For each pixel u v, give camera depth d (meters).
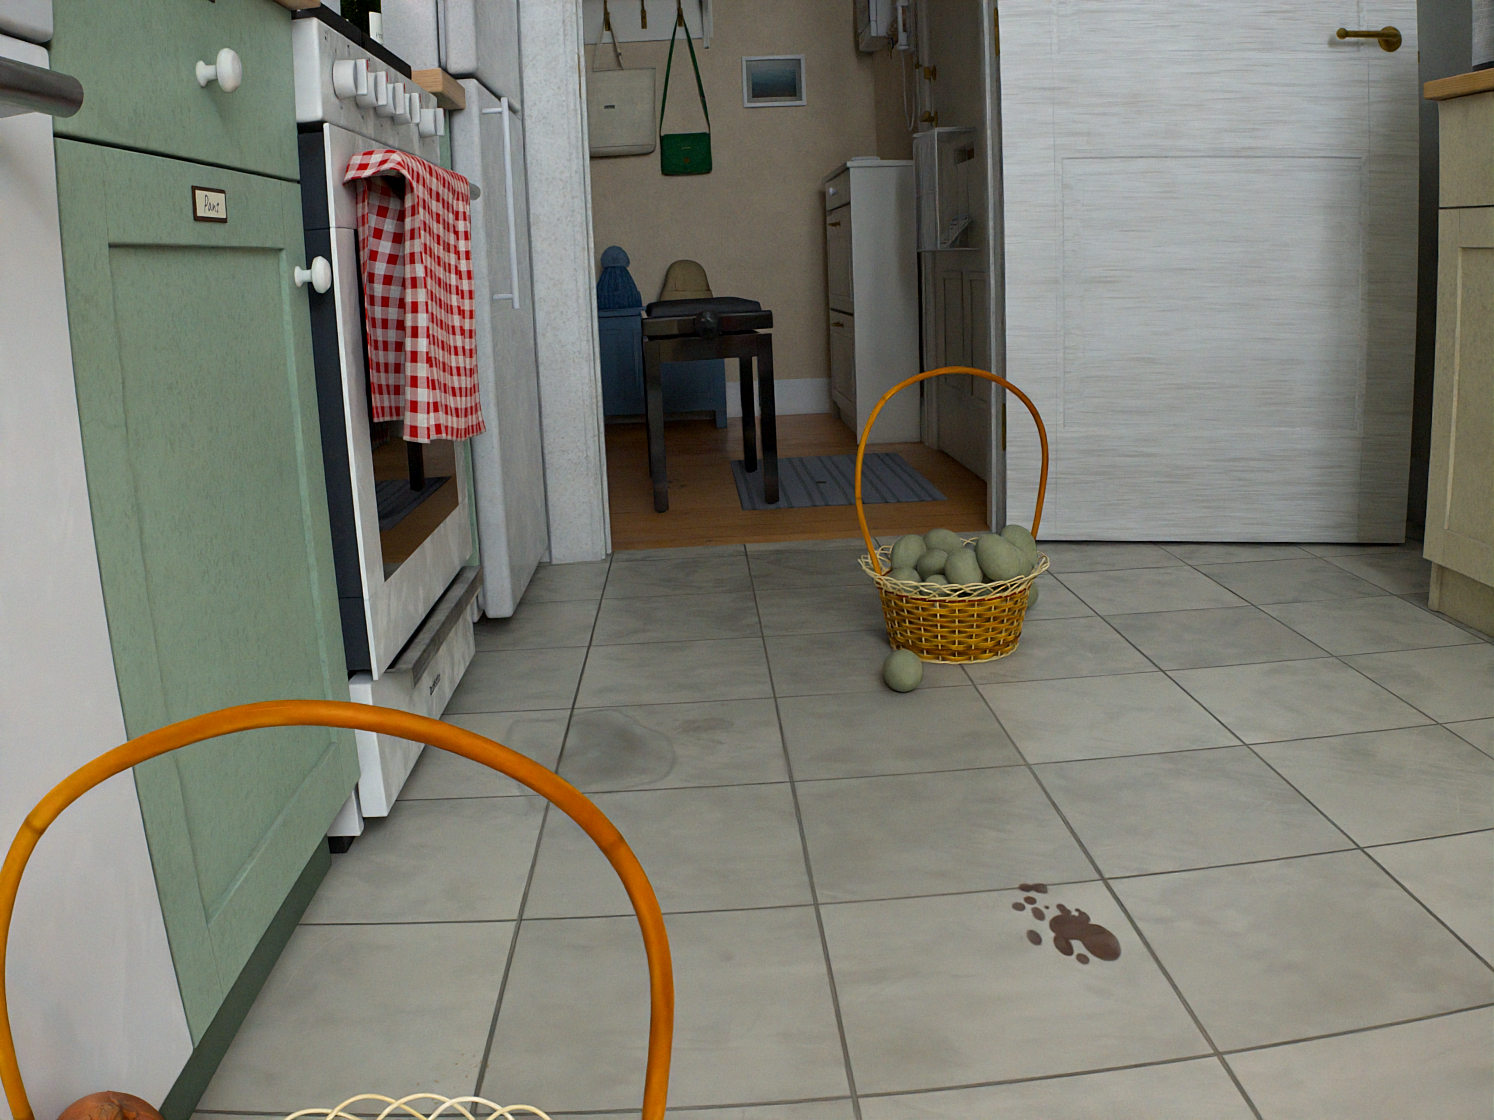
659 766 1.535
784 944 1.110
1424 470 2.617
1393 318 2.341
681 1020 0.997
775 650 1.980
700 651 1.992
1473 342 1.796
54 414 0.648
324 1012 1.012
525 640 2.094
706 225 4.901
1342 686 1.665
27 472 0.616
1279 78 2.289
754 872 1.251
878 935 1.116
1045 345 2.521
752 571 2.497
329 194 1.147
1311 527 2.475
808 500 3.195
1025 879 1.202
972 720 1.636
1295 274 2.374
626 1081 0.918
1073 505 2.582
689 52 4.745
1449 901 1.073
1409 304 2.327
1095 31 2.358
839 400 4.607
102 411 0.719
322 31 1.125
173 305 0.849
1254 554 2.437
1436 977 0.956
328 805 1.147
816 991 1.031
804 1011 1.003
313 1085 0.910
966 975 1.041
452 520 1.689
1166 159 2.389
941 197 3.677
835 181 4.349
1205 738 1.521
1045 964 1.048
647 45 4.732
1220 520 2.517
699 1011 1.009
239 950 0.889
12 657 0.591
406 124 1.434
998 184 2.530
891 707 1.701
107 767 0.473
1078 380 2.529
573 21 2.419
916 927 1.126
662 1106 0.562
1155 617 2.048
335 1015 1.008
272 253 1.072
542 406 2.567
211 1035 0.923
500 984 1.058
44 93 0.529
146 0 0.771
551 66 2.425
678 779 1.493
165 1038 0.732
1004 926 1.117
